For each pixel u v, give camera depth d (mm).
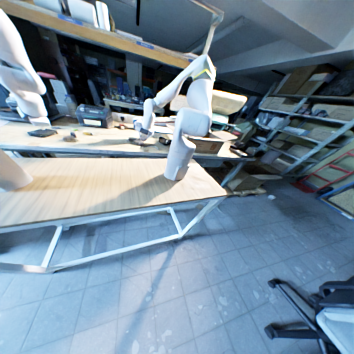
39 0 563
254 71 2990
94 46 4354
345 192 1896
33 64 3084
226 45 2836
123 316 672
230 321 731
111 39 703
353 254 1313
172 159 445
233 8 1330
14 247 836
